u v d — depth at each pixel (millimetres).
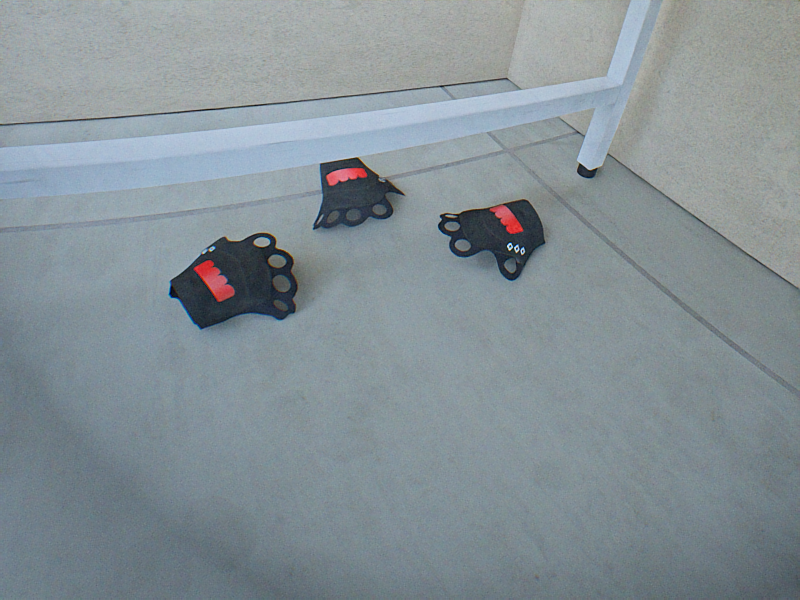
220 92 671
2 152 184
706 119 678
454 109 495
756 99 605
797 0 546
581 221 645
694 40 692
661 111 752
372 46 845
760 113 600
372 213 511
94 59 491
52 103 450
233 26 645
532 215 568
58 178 213
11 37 370
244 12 649
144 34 542
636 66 689
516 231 536
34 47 406
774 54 580
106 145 259
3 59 366
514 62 1102
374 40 842
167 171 285
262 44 693
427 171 689
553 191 710
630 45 667
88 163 232
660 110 754
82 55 473
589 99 641
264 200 518
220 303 309
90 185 236
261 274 364
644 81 781
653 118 767
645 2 639
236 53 667
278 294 362
